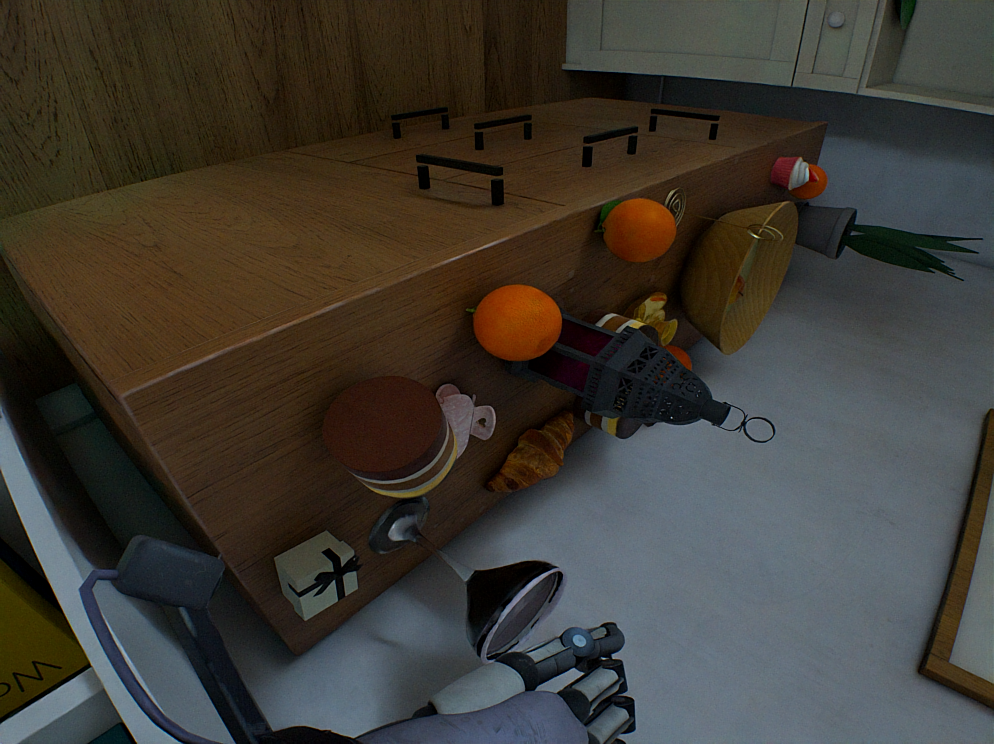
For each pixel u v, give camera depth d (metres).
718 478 0.763
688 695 0.506
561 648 0.207
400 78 1.206
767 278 0.931
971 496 0.696
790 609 0.582
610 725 0.196
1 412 0.422
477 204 0.598
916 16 1.202
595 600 0.604
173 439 0.330
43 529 0.316
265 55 0.967
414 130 1.035
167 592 0.139
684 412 0.466
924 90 1.191
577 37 1.512
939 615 0.548
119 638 0.260
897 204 1.504
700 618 0.579
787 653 0.537
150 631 0.371
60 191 0.820
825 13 1.072
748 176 0.880
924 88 1.252
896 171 1.461
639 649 0.551
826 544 0.656
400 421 0.385
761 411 0.889
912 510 0.694
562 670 0.202
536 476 0.651
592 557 0.655
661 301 0.773
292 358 0.374
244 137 1.013
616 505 0.726
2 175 0.745
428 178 0.652
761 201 0.985
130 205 0.658
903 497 0.715
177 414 0.326
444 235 0.515
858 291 1.273
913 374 0.969
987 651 0.505
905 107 1.360
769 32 1.168
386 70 1.171
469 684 0.179
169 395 0.317
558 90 1.613
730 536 0.675
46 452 0.558
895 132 1.410
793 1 1.093
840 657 0.527
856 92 1.116
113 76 0.800
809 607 0.582
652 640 0.559
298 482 0.428
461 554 0.663
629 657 0.544
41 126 0.757
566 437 0.686
